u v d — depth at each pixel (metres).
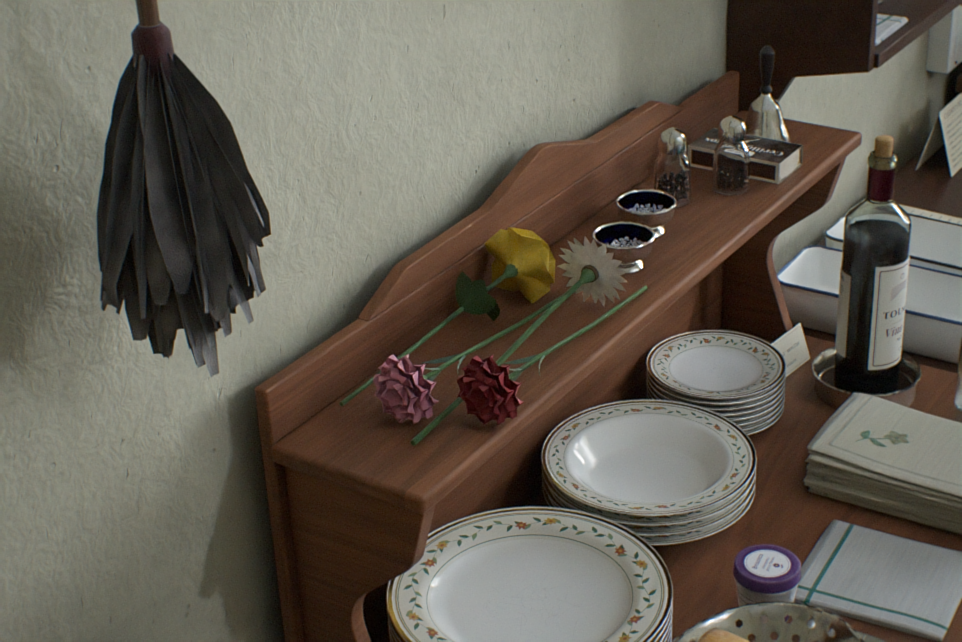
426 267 1.542
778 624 1.545
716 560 1.717
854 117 2.484
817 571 1.685
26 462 1.223
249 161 1.354
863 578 1.673
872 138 2.570
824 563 1.696
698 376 1.932
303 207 1.427
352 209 1.486
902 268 1.895
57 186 1.185
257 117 1.349
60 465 1.254
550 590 1.577
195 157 1.125
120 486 1.315
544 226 1.709
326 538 1.437
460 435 1.405
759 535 1.753
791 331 2.052
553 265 1.601
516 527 1.645
